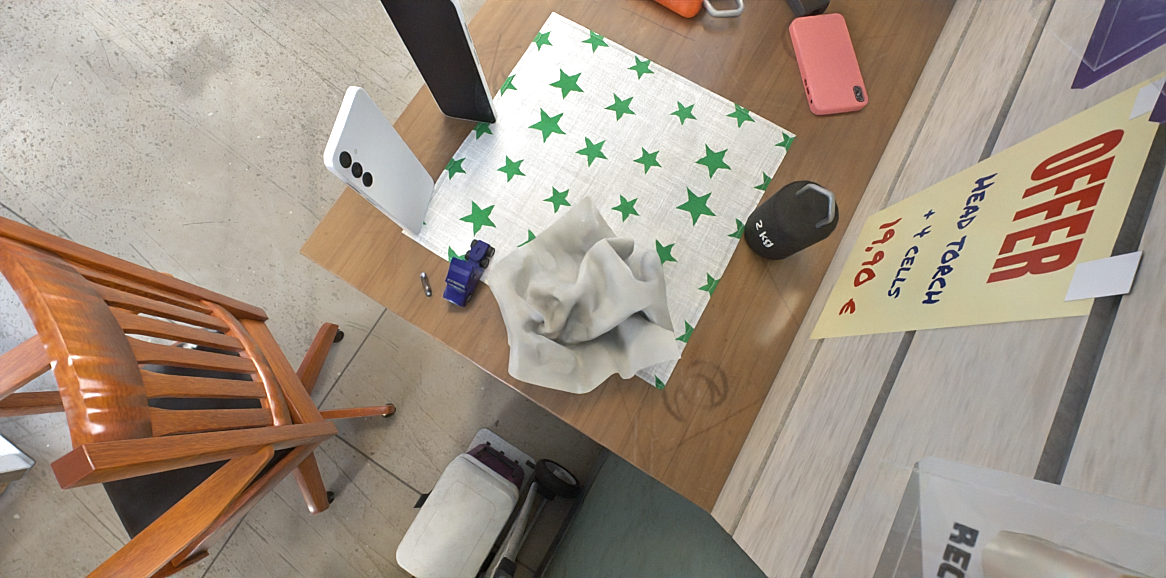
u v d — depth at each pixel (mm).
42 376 1312
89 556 1205
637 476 769
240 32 1570
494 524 940
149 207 1427
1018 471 169
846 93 464
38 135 1489
